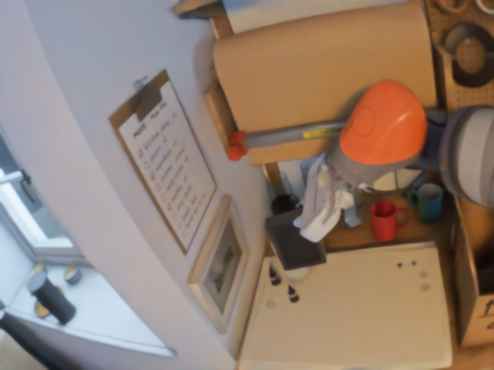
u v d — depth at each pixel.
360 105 0.538
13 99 0.464
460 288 0.685
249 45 0.755
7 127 0.507
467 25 0.725
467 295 0.606
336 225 1.116
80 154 0.504
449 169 0.398
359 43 0.677
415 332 0.676
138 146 0.586
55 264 1.409
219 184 0.911
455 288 0.743
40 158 0.534
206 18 0.938
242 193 1.052
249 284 1.020
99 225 0.606
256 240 1.118
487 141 0.345
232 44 0.772
